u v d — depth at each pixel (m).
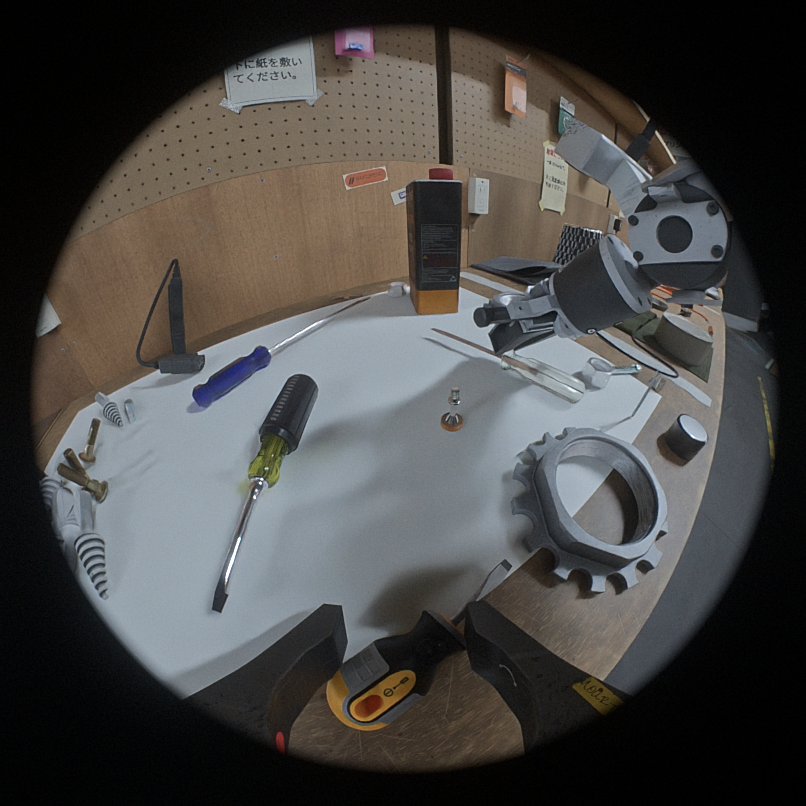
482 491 0.166
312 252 0.437
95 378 0.302
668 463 0.162
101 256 0.223
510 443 0.196
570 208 0.683
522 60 0.278
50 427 0.231
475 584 0.121
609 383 0.246
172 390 0.274
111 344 0.300
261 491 0.149
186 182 0.248
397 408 0.232
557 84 0.369
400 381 0.261
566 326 0.165
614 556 0.102
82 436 0.207
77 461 0.130
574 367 0.271
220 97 0.189
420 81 0.296
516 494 0.162
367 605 0.114
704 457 0.157
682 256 0.075
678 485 0.144
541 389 0.243
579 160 0.090
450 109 0.361
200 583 0.113
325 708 0.071
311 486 0.174
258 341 0.354
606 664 0.073
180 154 0.215
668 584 0.539
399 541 0.144
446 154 0.456
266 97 0.222
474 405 0.230
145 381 0.300
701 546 0.590
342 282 0.504
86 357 0.275
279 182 0.330
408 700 0.063
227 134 0.235
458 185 0.263
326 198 0.387
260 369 0.294
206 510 0.154
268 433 0.174
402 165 0.407
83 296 0.230
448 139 0.415
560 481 0.165
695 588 0.485
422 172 0.433
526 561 0.129
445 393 0.244
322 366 0.289
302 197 0.366
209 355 0.338
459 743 0.057
